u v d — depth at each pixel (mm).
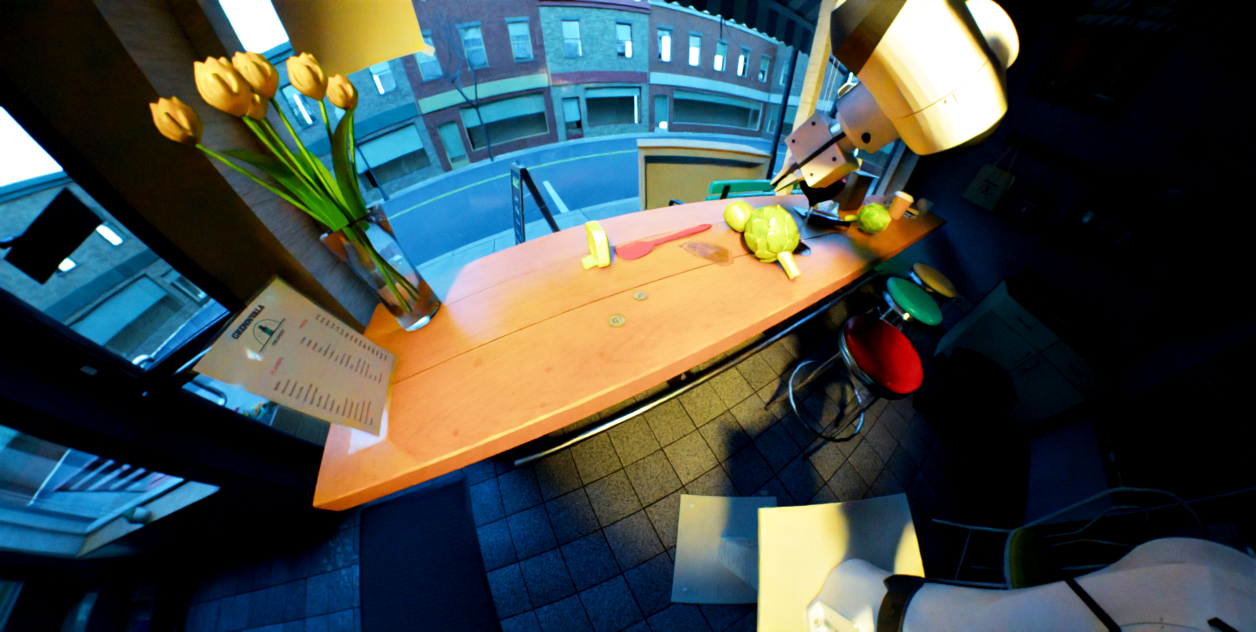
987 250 961
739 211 441
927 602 103
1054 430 560
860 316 718
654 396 1237
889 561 225
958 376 789
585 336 294
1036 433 681
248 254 148
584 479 959
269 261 180
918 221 829
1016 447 771
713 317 316
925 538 633
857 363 625
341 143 122
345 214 172
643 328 303
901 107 107
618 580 693
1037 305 620
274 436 409
